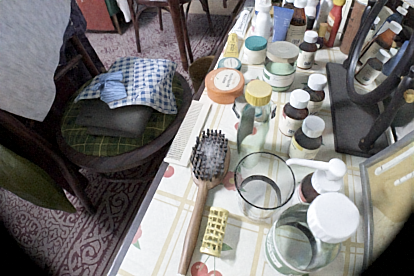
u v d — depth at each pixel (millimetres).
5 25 403
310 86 359
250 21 720
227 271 241
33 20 480
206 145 352
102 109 523
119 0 1746
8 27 409
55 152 533
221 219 269
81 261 682
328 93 444
